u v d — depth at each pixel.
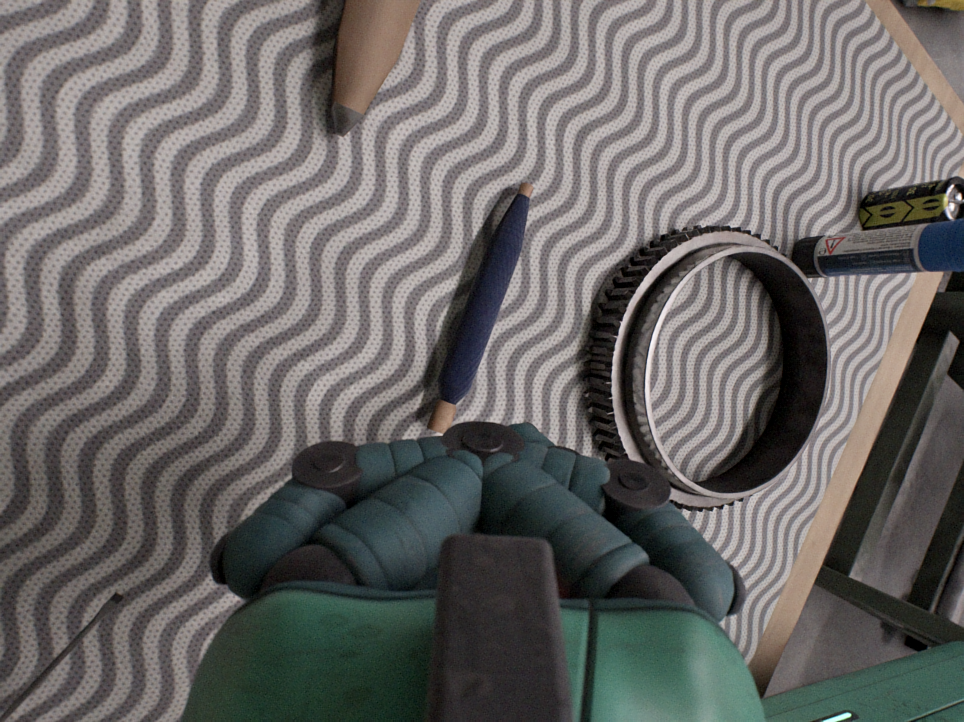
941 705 0.323
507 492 0.116
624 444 0.283
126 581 0.218
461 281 0.261
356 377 0.246
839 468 0.382
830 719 0.305
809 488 0.369
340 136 0.234
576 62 0.274
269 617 0.081
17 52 0.190
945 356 1.373
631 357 0.274
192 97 0.212
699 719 0.074
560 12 0.268
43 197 0.196
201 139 0.214
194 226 0.216
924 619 1.044
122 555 0.216
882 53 0.360
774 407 0.347
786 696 0.328
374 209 0.242
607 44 0.279
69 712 0.214
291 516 0.107
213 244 0.219
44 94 0.194
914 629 1.113
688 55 0.299
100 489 0.212
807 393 0.327
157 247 0.212
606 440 0.288
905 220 0.339
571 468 0.124
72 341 0.204
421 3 0.242
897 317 0.390
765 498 0.354
